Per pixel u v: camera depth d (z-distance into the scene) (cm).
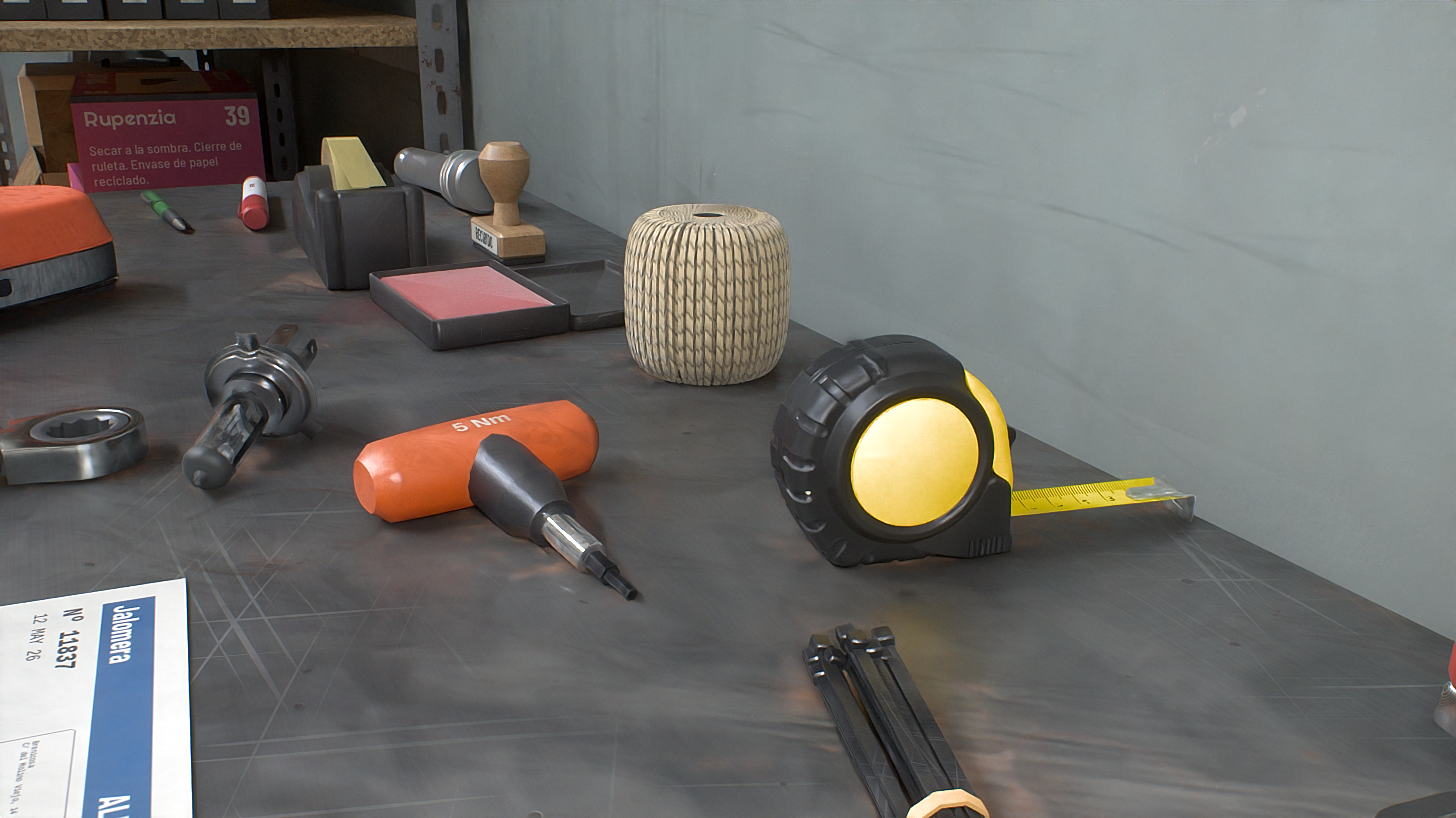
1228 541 41.7
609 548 40.4
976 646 35.0
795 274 68.6
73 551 39.6
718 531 41.8
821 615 36.5
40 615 35.5
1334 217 38.9
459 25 116.7
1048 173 49.9
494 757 29.8
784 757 30.0
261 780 28.8
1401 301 37.3
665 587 38.0
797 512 38.5
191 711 31.3
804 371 38.9
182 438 48.9
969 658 34.4
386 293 65.6
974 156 53.7
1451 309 36.0
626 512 43.1
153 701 31.5
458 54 114.2
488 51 110.2
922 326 58.8
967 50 53.2
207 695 32.0
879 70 59.0
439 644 34.6
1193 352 44.6
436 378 56.4
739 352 55.1
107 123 151.2
